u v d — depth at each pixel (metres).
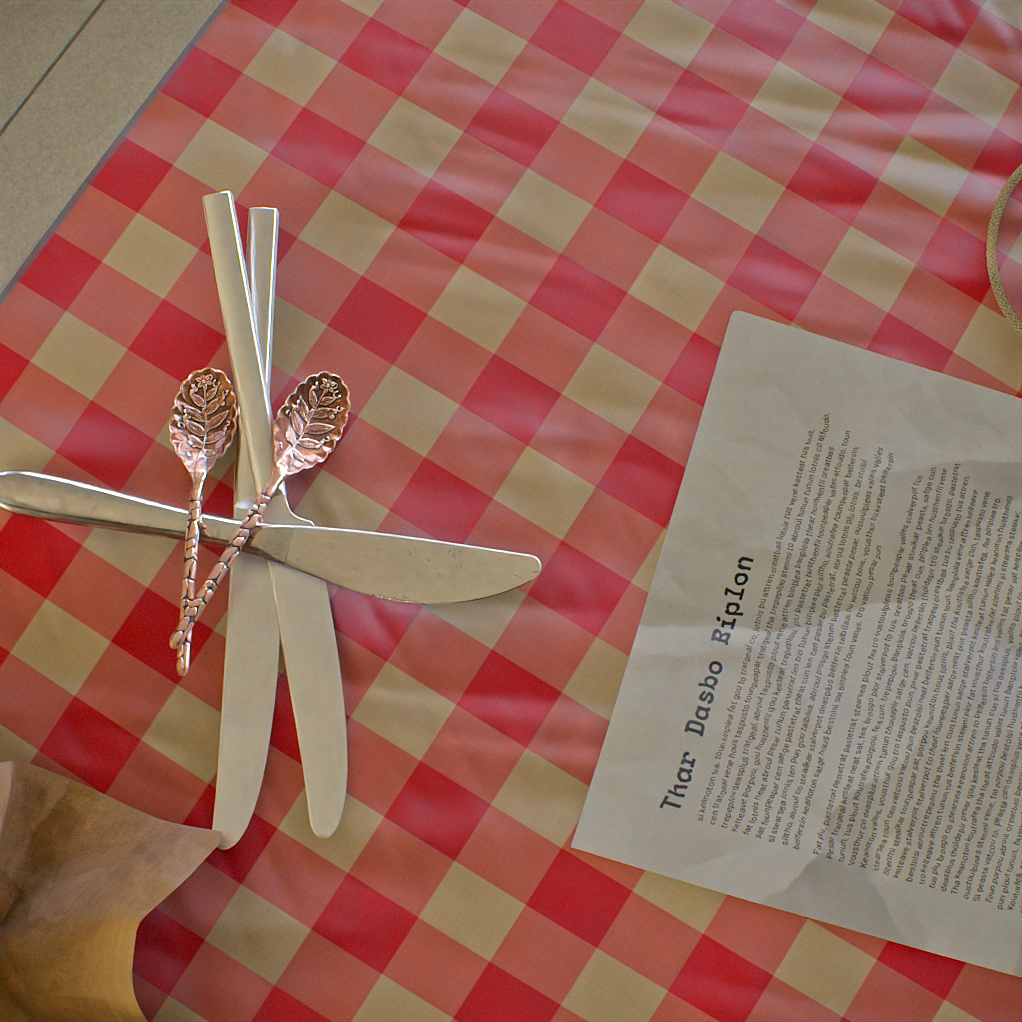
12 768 0.648
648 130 0.737
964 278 0.724
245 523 0.672
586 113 0.739
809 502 0.700
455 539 0.695
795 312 0.719
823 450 0.705
